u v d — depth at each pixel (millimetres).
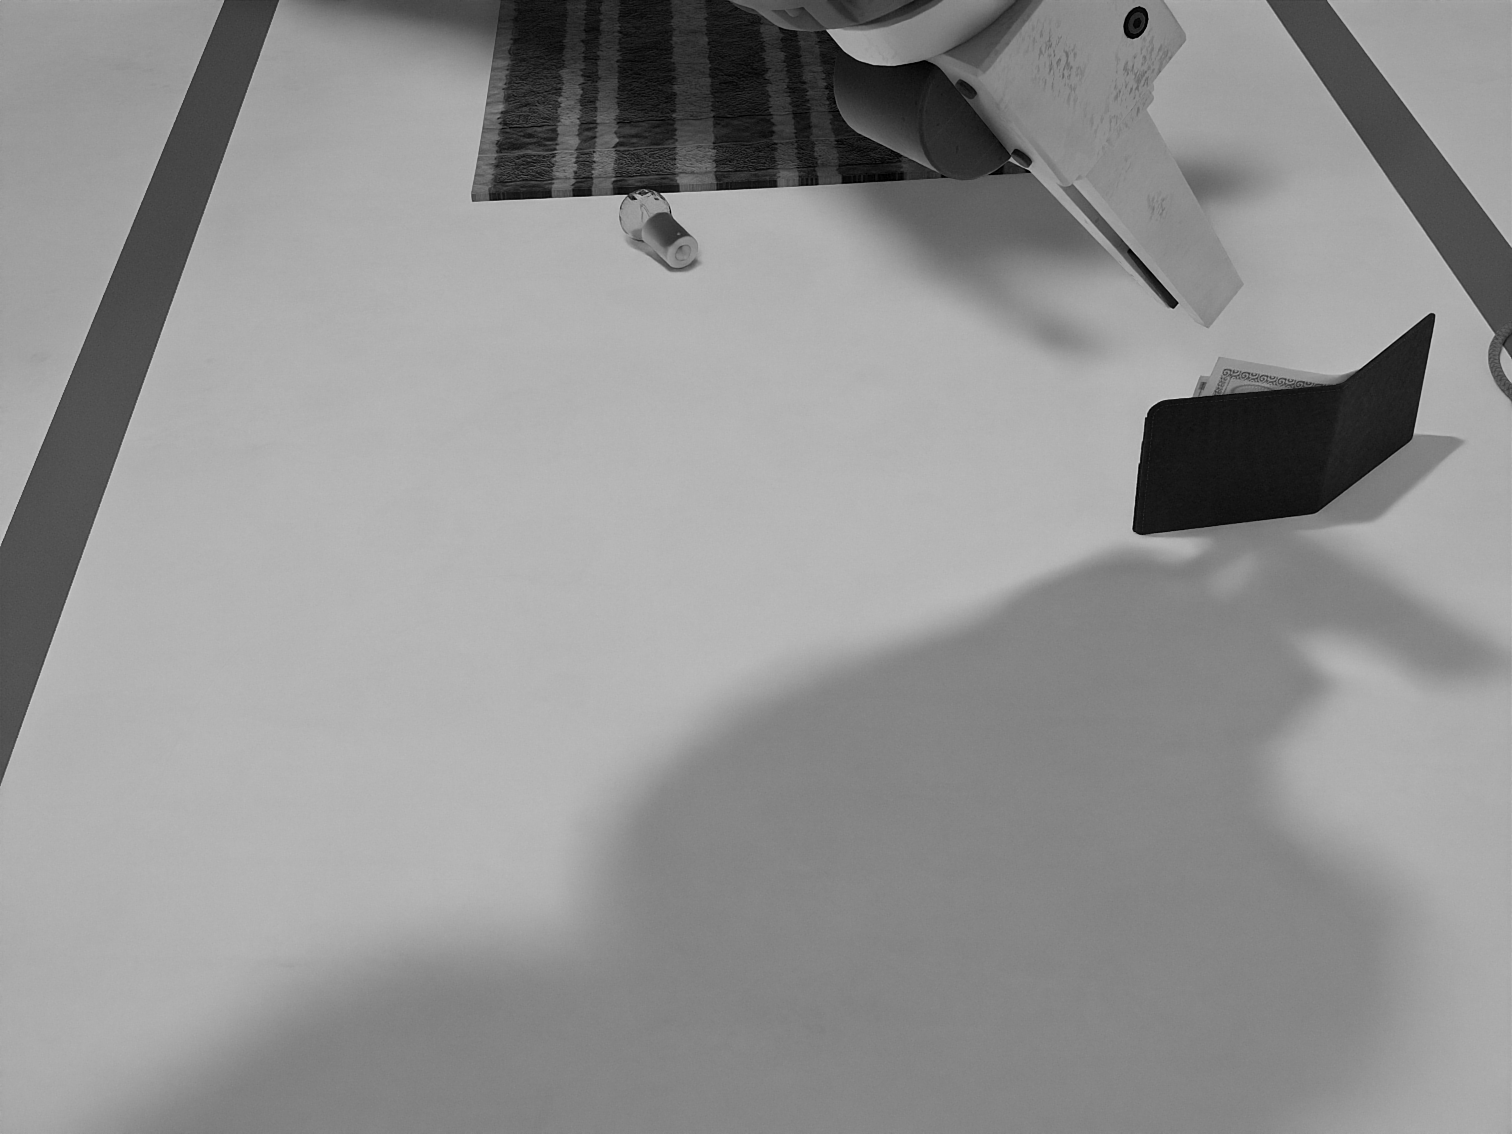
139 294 871
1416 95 979
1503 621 663
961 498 729
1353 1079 521
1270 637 661
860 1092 523
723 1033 540
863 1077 527
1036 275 855
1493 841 585
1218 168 926
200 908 584
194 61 1068
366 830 606
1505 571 684
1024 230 887
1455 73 997
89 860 601
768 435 767
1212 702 637
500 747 633
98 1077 536
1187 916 567
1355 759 614
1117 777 612
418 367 815
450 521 730
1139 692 642
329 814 612
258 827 609
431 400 795
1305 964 551
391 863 595
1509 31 1035
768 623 677
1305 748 619
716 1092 525
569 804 612
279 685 661
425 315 848
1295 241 870
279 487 751
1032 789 609
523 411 786
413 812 612
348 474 756
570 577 701
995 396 782
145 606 697
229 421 788
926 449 755
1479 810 595
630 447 764
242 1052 541
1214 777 611
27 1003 558
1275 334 810
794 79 1011
